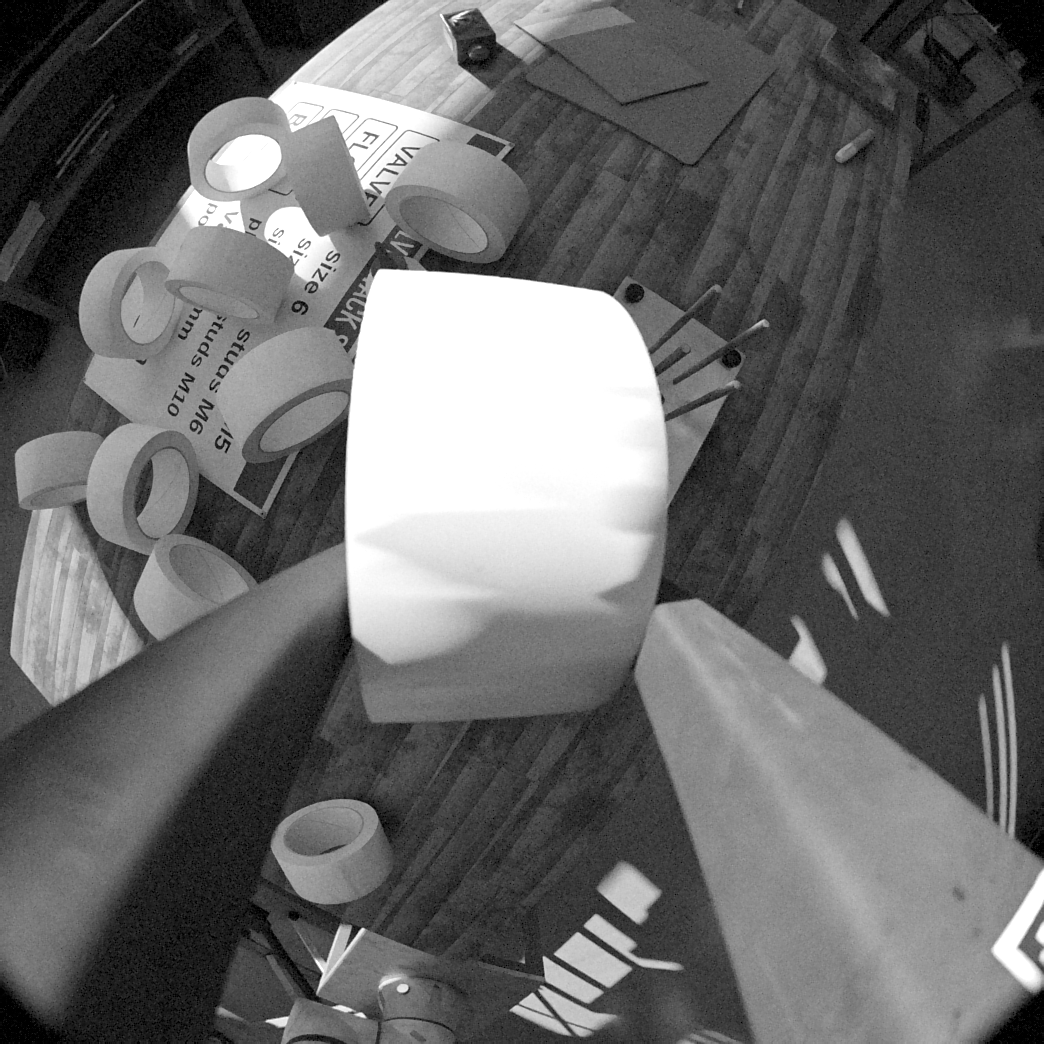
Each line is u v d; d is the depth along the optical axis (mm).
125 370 364
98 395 366
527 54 366
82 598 376
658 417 75
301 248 369
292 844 344
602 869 1338
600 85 366
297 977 938
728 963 1421
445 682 77
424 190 280
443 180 273
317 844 374
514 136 374
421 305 73
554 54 364
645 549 74
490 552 68
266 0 785
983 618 1383
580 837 417
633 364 77
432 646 72
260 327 372
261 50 927
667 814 1336
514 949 1349
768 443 404
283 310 372
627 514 72
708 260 391
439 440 66
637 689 410
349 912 412
